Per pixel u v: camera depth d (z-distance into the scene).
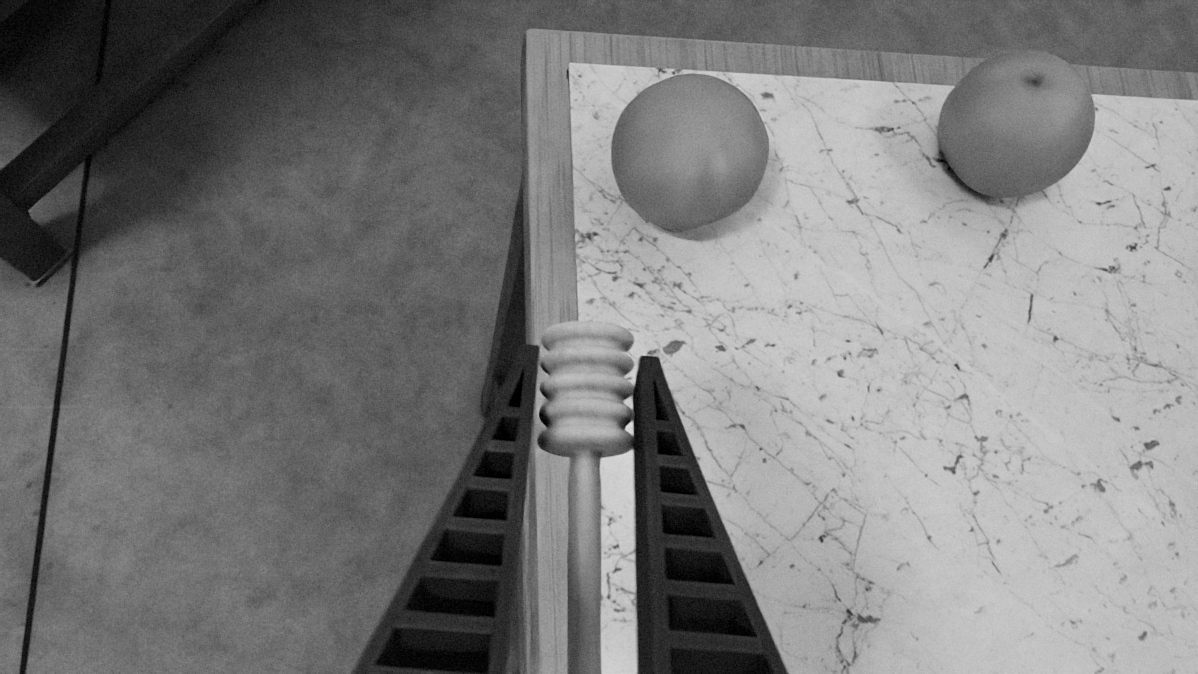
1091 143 0.474
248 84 1.300
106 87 1.095
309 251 1.246
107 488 1.116
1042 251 0.449
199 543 1.116
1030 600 0.396
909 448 0.406
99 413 1.139
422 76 1.352
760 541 0.382
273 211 1.253
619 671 0.357
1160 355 0.444
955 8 1.571
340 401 1.196
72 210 1.205
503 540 0.145
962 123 0.413
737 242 0.421
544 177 0.416
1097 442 0.424
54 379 1.141
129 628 1.077
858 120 0.452
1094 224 0.459
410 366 1.225
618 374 0.178
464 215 1.301
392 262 1.262
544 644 0.358
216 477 1.142
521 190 0.573
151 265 1.202
